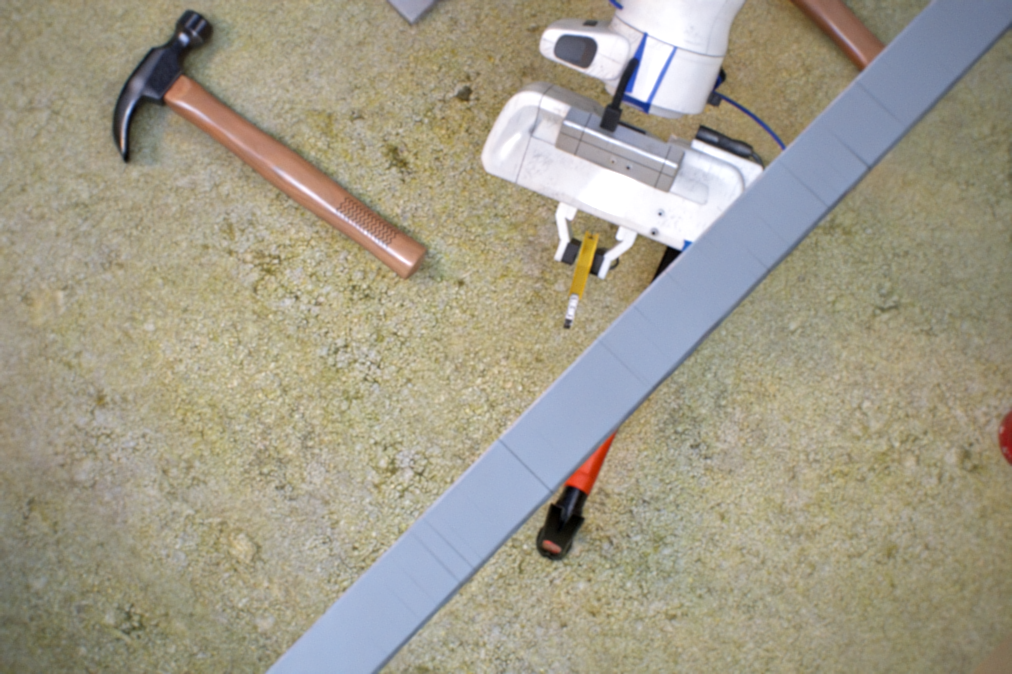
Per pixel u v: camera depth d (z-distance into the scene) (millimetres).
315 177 1869
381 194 1895
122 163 1895
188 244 1883
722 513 1850
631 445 1859
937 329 1883
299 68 1914
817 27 1930
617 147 1648
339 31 1920
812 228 1096
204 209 1889
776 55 1925
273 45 1917
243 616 1826
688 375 1871
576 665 1825
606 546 1843
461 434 1858
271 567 1834
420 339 1872
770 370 1874
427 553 1061
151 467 1847
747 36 1928
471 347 1872
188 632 1823
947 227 1900
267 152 1872
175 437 1852
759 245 1092
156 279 1877
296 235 1886
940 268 1893
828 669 1829
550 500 1849
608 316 1879
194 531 1838
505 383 1867
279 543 1838
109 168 1894
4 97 1903
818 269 1891
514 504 1066
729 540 1846
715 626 1833
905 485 1858
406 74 1915
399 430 1857
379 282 1880
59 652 1818
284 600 1829
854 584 1842
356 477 1849
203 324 1871
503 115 1721
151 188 1891
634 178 1658
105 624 1823
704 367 1873
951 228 1900
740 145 1710
